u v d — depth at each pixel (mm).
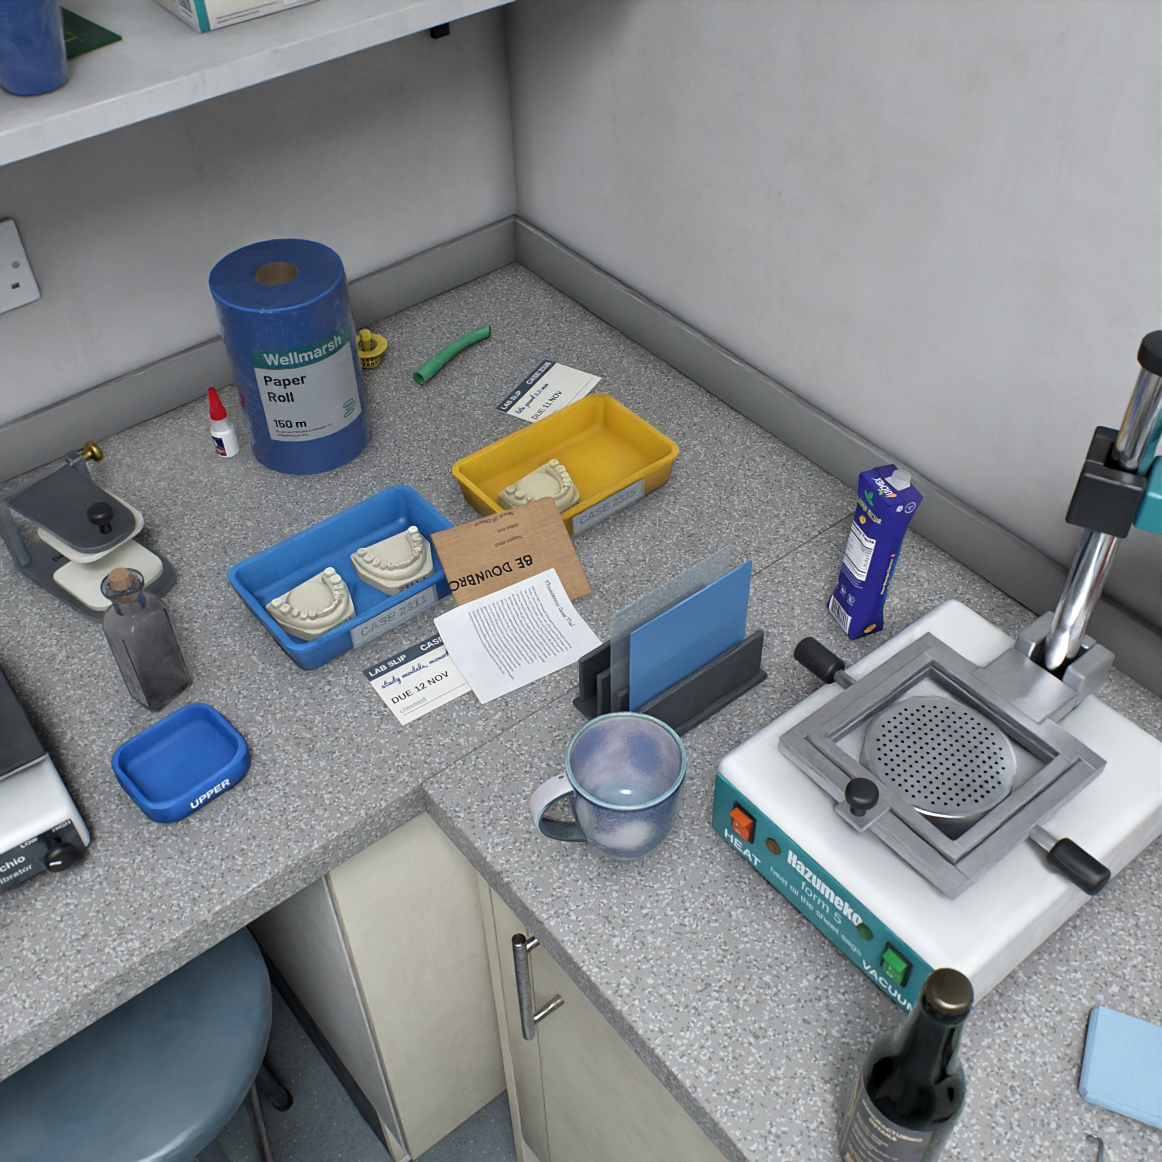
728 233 1282
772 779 925
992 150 990
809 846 890
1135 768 926
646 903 966
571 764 963
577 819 966
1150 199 905
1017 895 855
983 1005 904
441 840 1196
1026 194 984
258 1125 1509
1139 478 804
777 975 923
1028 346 1050
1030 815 859
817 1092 863
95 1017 947
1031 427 1087
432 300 1552
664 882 979
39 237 1217
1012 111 961
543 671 1130
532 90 1435
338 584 1172
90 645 1162
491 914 1215
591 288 1502
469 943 1345
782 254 1234
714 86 1201
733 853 996
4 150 880
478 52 1416
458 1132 1740
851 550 1102
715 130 1228
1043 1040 885
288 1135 1741
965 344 1103
